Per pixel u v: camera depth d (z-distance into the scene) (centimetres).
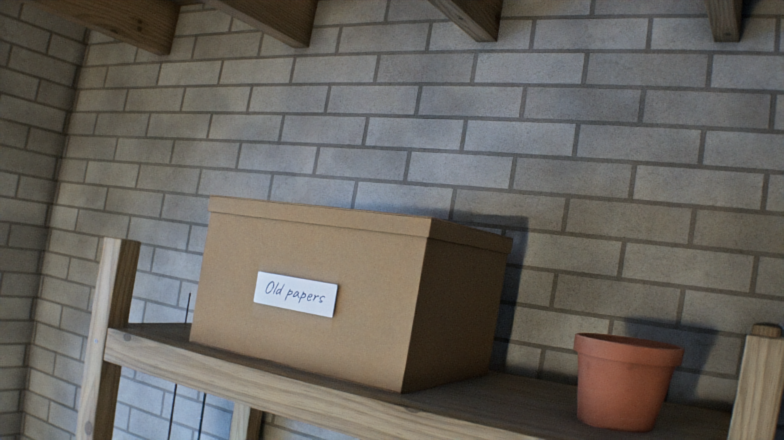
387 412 85.9
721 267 112.6
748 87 114.0
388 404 86.0
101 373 111.2
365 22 152.9
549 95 130.9
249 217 108.3
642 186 120.7
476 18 127.8
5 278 185.3
